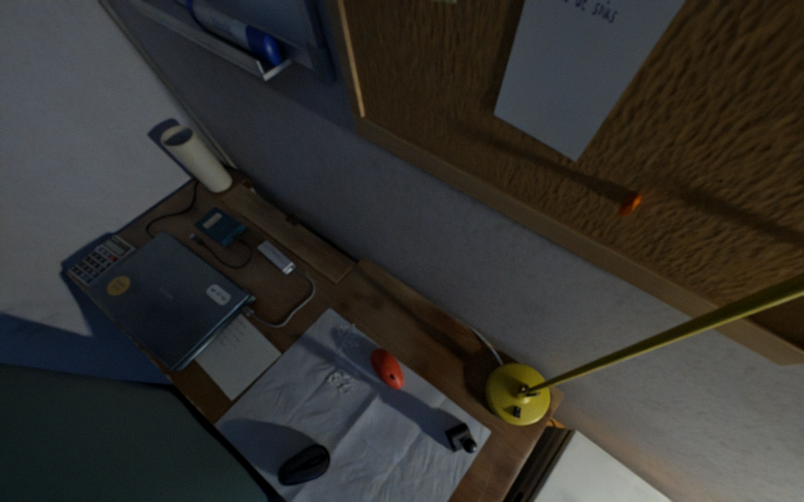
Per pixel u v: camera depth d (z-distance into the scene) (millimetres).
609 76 101
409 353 392
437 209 247
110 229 473
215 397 374
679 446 314
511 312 313
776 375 165
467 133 158
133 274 420
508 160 155
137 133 429
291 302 423
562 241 172
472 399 369
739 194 105
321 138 274
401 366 384
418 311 416
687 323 133
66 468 205
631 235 144
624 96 104
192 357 386
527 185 160
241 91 301
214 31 206
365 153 248
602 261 165
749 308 109
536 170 149
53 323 487
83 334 535
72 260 457
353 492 330
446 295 395
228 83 305
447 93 146
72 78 353
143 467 255
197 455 323
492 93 132
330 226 480
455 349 394
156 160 467
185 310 398
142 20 315
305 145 306
